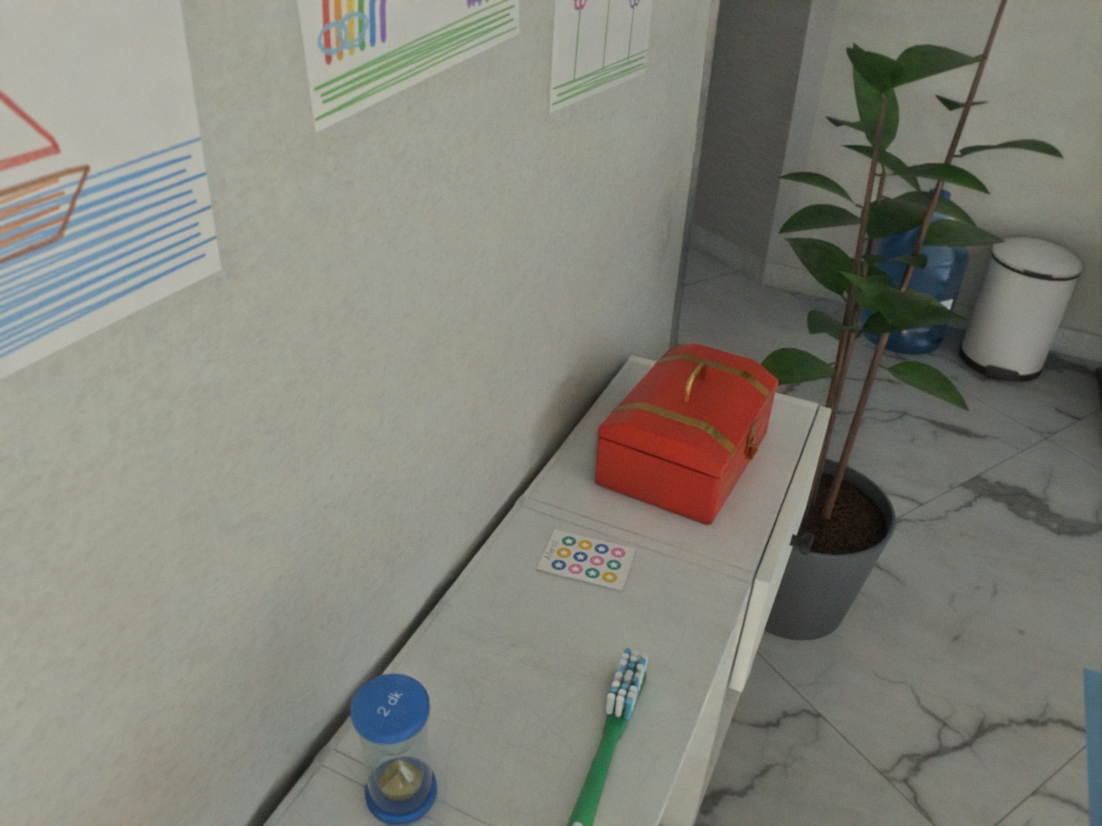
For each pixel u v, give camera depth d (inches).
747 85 111.06
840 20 98.30
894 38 96.78
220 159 19.46
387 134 25.13
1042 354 97.88
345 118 23.16
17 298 15.65
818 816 54.10
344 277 25.11
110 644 20.26
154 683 22.07
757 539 40.12
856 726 59.83
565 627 35.36
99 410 18.20
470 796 28.96
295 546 26.48
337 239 24.31
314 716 30.36
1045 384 99.19
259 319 22.19
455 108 28.18
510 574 37.79
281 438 24.40
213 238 19.84
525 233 35.91
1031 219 100.01
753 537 40.22
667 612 36.20
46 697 18.81
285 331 23.30
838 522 63.52
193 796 24.89
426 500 34.08
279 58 20.27
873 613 68.79
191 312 19.93
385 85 24.27
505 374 37.96
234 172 19.97
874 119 51.12
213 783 25.67
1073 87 91.32
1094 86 90.38
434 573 36.67
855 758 57.68
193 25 17.70
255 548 24.62
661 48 45.40
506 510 42.61
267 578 25.55
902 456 86.60
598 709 32.07
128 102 16.70
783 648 65.60
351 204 24.47
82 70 15.58
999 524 78.24
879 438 89.11
